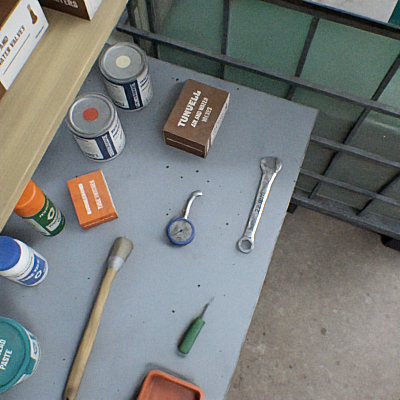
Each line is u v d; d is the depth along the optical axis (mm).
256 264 989
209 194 1047
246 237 998
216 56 1173
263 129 1107
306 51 1057
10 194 534
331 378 1721
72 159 1080
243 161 1077
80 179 1018
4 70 566
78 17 627
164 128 1030
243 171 1067
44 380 907
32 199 833
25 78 592
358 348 1759
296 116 1120
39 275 941
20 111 574
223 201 1041
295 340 1771
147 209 1034
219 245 1004
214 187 1053
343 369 1733
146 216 1029
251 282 975
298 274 1862
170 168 1071
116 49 1040
